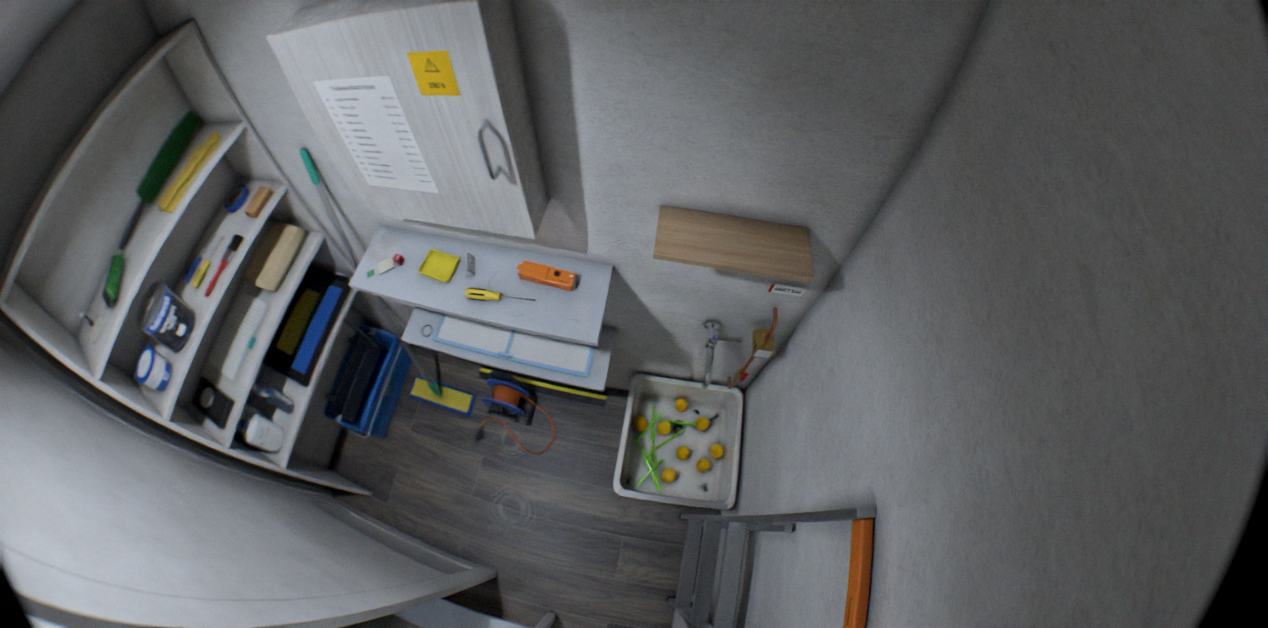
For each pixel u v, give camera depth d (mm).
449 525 1561
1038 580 162
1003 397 319
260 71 720
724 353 1404
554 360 1317
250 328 1023
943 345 467
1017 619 160
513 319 994
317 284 1511
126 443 430
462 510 1609
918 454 464
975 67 416
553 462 1761
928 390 482
